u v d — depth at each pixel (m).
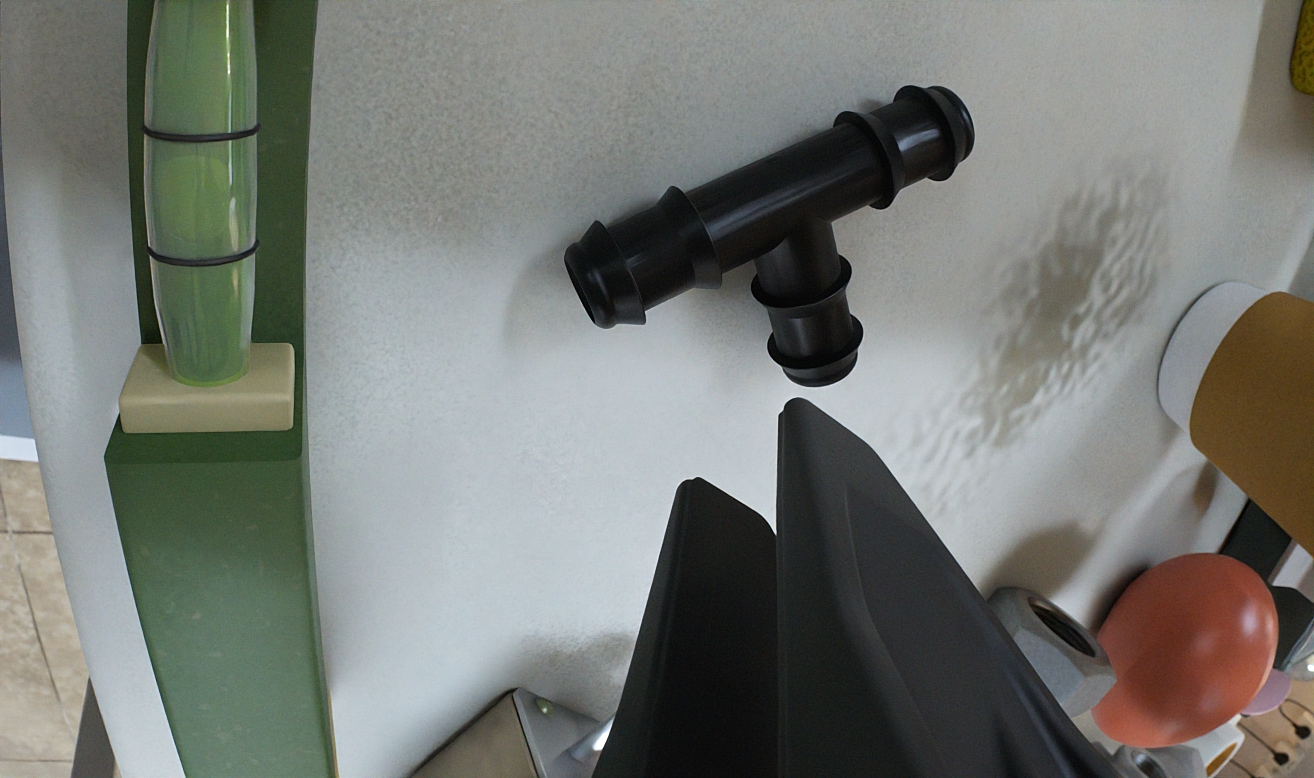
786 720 0.056
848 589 0.061
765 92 0.125
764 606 0.087
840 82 0.129
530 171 0.118
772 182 0.118
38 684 0.903
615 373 0.139
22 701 0.904
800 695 0.056
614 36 0.112
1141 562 0.256
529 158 0.117
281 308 0.096
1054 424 0.195
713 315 0.141
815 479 0.072
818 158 0.119
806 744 0.052
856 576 0.063
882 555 0.071
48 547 0.830
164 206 0.070
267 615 0.086
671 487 0.156
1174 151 0.167
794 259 0.124
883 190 0.124
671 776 0.068
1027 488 0.203
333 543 0.134
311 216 0.109
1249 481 0.174
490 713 0.164
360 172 0.108
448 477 0.137
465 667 0.159
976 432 0.183
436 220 0.116
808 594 0.062
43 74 0.086
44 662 0.893
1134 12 0.144
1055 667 0.193
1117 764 0.308
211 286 0.075
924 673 0.064
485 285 0.123
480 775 0.155
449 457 0.135
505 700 0.164
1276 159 0.185
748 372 0.150
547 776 0.146
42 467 0.110
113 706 0.133
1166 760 0.326
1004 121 0.145
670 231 0.115
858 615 0.058
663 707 0.071
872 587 0.067
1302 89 0.170
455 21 0.104
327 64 0.100
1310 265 0.216
